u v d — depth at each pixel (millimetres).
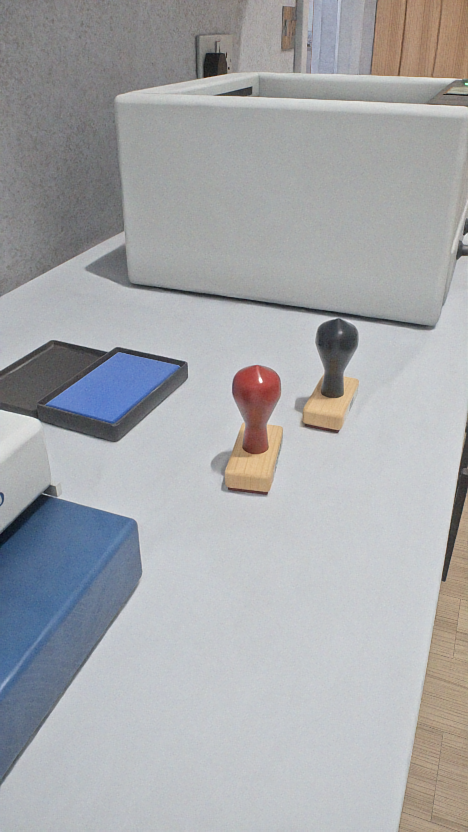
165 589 349
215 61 1078
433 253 594
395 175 573
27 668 258
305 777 261
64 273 781
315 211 615
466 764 1175
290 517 399
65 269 793
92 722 282
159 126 630
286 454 457
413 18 2214
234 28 1194
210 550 375
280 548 376
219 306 689
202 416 500
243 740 275
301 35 1509
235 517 399
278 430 452
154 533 387
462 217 725
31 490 321
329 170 592
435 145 549
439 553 372
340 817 247
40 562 304
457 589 1543
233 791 256
